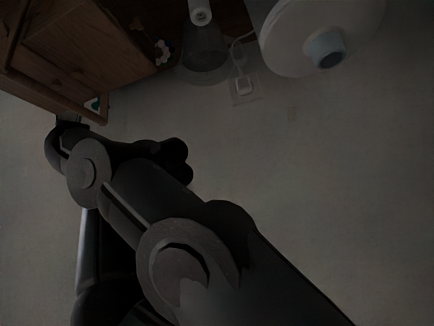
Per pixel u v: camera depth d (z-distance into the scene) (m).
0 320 0.584
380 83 0.457
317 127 0.474
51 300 0.549
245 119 0.529
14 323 0.565
